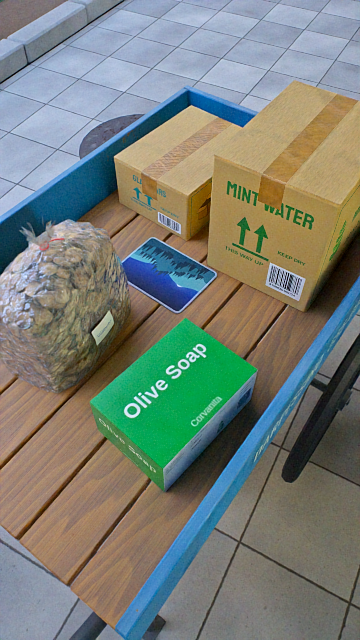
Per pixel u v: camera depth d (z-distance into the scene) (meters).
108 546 0.792
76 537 0.800
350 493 1.399
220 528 1.342
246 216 0.980
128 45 3.034
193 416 0.809
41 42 2.899
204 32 3.143
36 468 0.869
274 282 1.063
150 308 1.085
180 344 0.894
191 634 1.195
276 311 1.080
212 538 1.326
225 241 1.066
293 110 1.014
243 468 0.758
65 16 3.005
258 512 1.367
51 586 1.257
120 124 2.508
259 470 1.438
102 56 2.949
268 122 0.987
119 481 0.855
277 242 0.979
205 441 0.862
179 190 1.109
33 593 1.247
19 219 1.099
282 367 0.994
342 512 1.368
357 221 1.098
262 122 0.987
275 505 1.379
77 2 3.139
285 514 1.364
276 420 0.814
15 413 0.932
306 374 0.852
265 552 1.306
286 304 1.097
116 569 0.772
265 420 0.783
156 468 0.781
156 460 0.764
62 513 0.823
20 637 1.191
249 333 1.045
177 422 0.802
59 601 1.237
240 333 1.045
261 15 3.296
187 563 0.757
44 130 2.481
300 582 1.263
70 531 0.806
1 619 1.213
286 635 1.194
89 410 0.936
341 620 1.213
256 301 1.097
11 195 2.178
